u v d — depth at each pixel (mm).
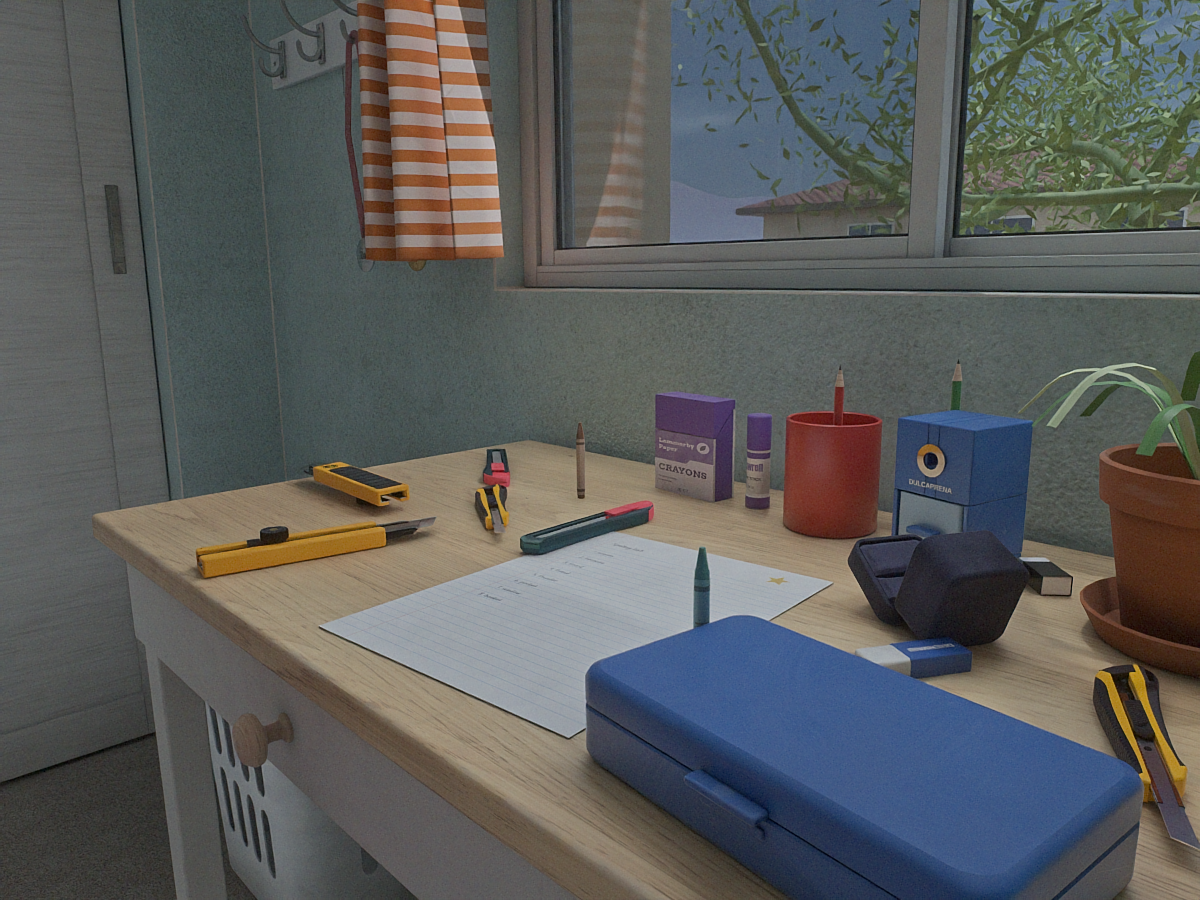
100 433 1656
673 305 1000
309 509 845
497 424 1276
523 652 517
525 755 408
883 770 310
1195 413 480
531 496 887
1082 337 694
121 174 1614
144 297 1670
